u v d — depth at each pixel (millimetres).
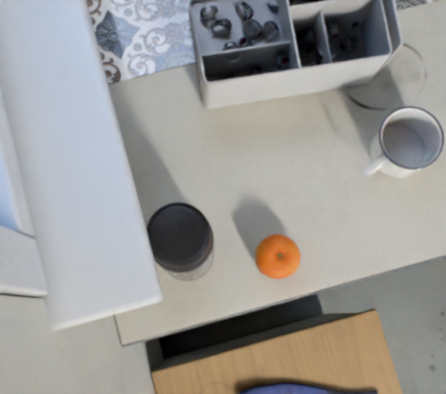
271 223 1036
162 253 761
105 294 614
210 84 936
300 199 1043
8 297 508
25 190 627
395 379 1287
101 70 649
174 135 1054
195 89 1066
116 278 617
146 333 1006
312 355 1291
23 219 587
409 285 1760
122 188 630
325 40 976
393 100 1071
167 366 1316
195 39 967
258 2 1037
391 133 1059
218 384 1279
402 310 1750
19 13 654
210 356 1287
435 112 1069
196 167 1047
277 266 980
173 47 1073
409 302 1753
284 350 1291
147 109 1060
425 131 1031
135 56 1070
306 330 1298
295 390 1269
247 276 1023
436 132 995
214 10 1005
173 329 1008
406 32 1089
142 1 1084
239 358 1287
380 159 981
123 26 1077
